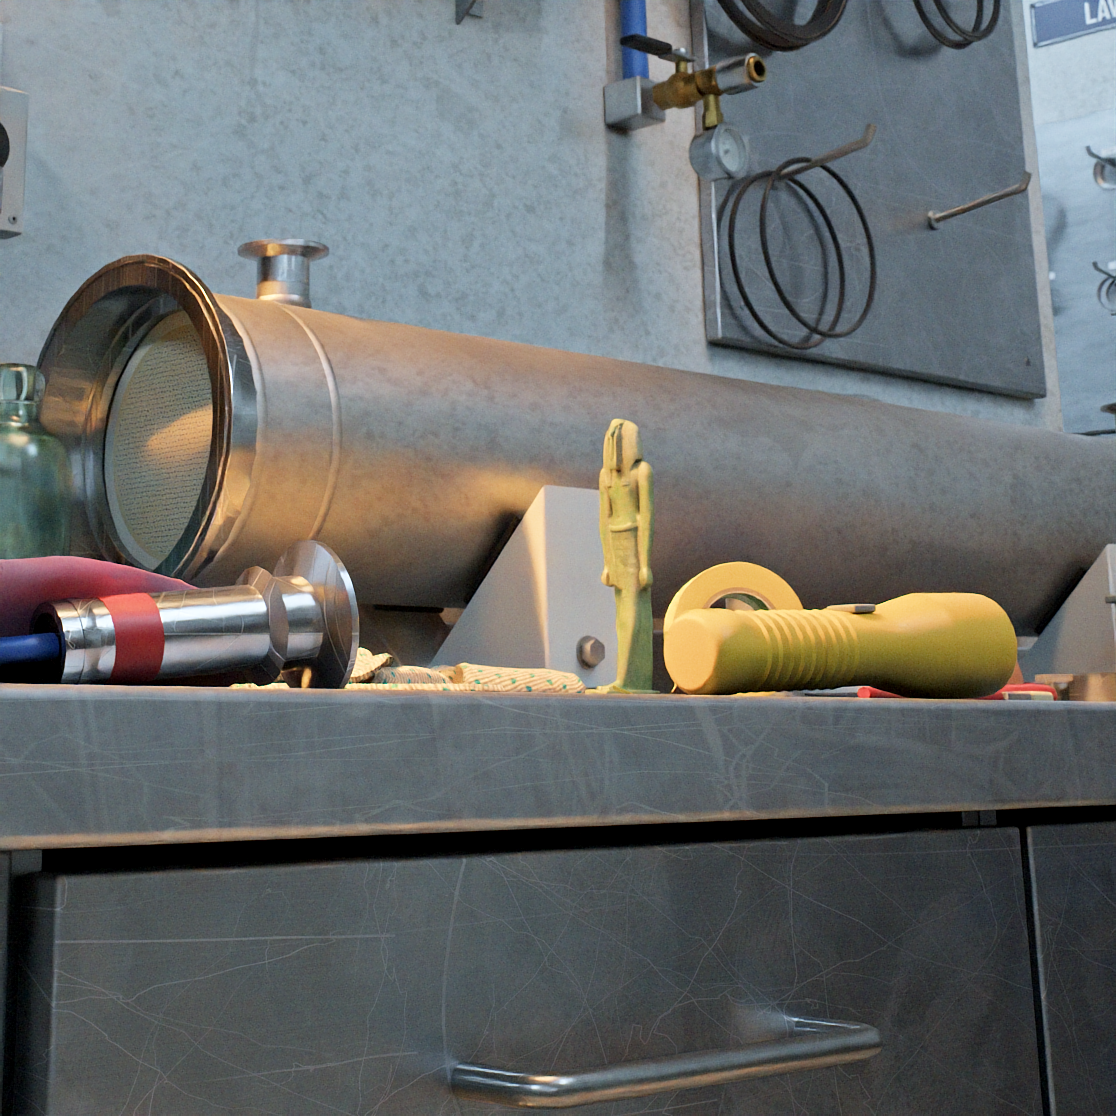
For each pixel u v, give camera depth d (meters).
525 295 1.543
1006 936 0.821
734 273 1.669
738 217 1.701
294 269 1.166
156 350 1.140
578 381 1.228
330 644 0.669
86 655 0.627
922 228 1.871
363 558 1.107
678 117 1.704
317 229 1.424
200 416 1.101
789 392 1.390
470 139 1.540
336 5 1.480
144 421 1.136
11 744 0.539
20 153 1.219
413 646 1.212
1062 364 3.925
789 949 0.737
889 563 1.379
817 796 0.742
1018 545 1.467
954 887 0.806
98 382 1.159
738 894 0.726
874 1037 0.702
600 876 0.685
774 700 0.739
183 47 1.381
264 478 1.047
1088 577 1.498
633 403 1.246
